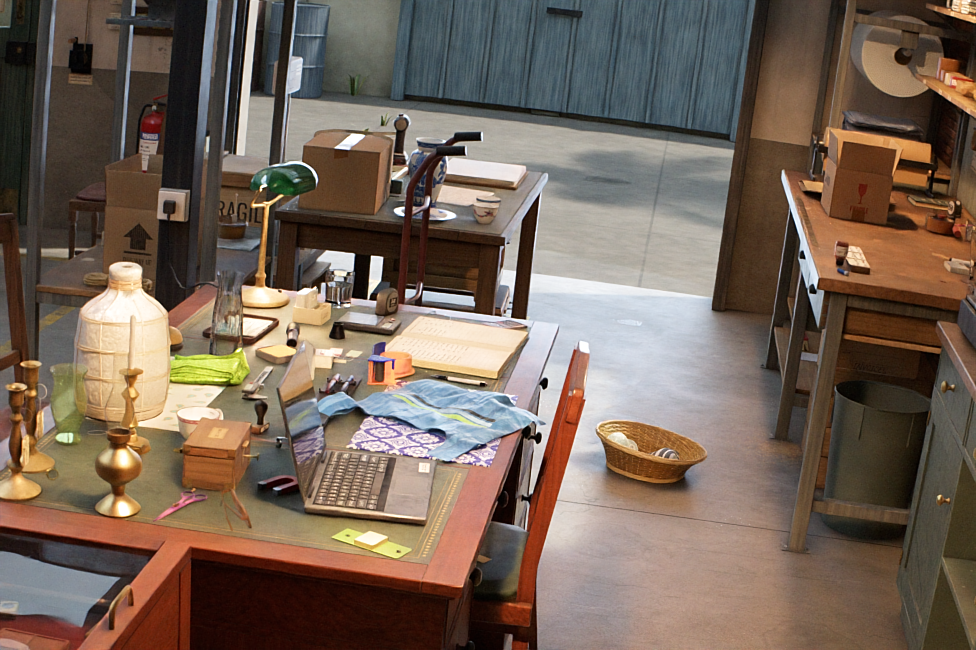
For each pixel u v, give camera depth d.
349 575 2.614
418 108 14.299
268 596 2.668
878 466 5.146
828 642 4.447
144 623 2.118
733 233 7.904
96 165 7.993
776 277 8.058
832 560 5.036
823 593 4.775
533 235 6.553
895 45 6.866
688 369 6.928
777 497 5.526
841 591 4.807
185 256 4.528
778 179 7.880
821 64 7.664
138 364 3.090
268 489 2.899
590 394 6.386
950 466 4.108
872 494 5.187
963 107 5.446
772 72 7.691
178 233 4.505
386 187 5.463
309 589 2.660
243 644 2.703
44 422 3.076
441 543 2.769
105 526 2.636
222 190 6.220
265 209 4.058
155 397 3.152
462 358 3.795
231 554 2.612
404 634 2.680
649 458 5.429
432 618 2.667
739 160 7.772
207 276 4.824
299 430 2.844
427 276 6.893
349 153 5.180
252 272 5.335
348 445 3.172
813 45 7.632
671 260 9.092
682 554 4.922
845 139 5.999
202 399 3.329
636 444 5.729
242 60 7.768
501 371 3.794
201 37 4.298
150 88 7.839
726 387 6.740
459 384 3.664
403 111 13.985
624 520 5.130
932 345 4.883
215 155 4.688
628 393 6.468
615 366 6.821
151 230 4.999
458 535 2.813
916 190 6.855
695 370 6.928
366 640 2.688
